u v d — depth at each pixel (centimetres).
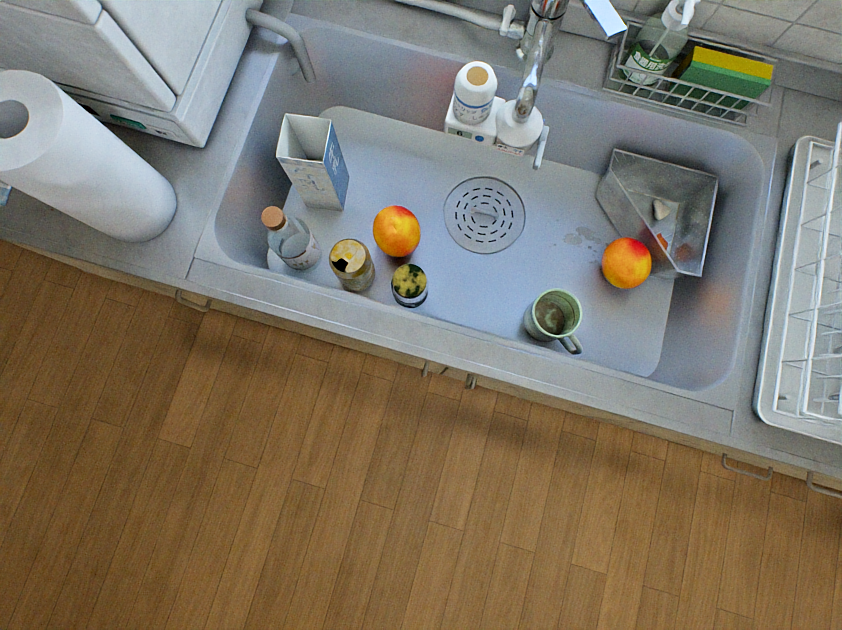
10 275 159.9
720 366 73.8
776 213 76.2
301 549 145.1
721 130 79.0
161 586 142.6
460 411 153.4
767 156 78.1
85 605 141.4
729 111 79.5
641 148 88.3
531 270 94.9
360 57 85.9
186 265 73.4
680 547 146.5
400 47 81.2
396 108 97.4
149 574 143.2
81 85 65.5
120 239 72.1
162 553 144.4
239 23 75.8
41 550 144.1
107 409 152.1
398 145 99.7
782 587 144.8
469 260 95.2
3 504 146.4
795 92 80.3
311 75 86.3
